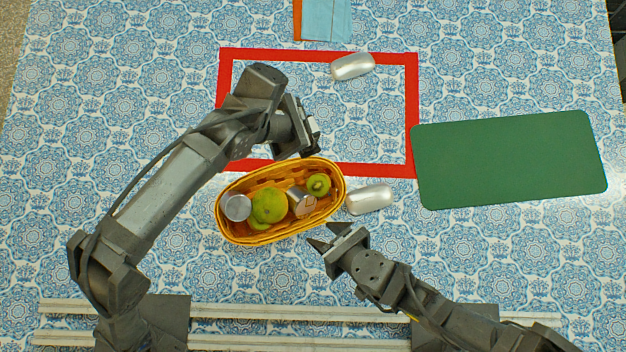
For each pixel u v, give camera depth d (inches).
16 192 42.55
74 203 42.31
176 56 46.54
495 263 41.15
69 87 45.50
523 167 43.45
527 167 43.46
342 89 45.70
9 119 44.52
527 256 41.34
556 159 43.70
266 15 47.94
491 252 41.41
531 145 44.07
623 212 42.53
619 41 75.27
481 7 48.43
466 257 41.27
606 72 46.47
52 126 44.36
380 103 45.32
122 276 22.13
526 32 47.65
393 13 48.14
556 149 43.98
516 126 44.59
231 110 27.08
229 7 48.17
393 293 29.75
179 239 41.49
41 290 40.17
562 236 41.87
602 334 39.57
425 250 41.41
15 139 43.97
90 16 47.73
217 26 47.53
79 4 48.11
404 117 44.93
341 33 47.12
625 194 43.00
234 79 45.90
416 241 41.63
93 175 43.06
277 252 41.25
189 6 48.16
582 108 45.36
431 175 43.16
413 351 37.35
